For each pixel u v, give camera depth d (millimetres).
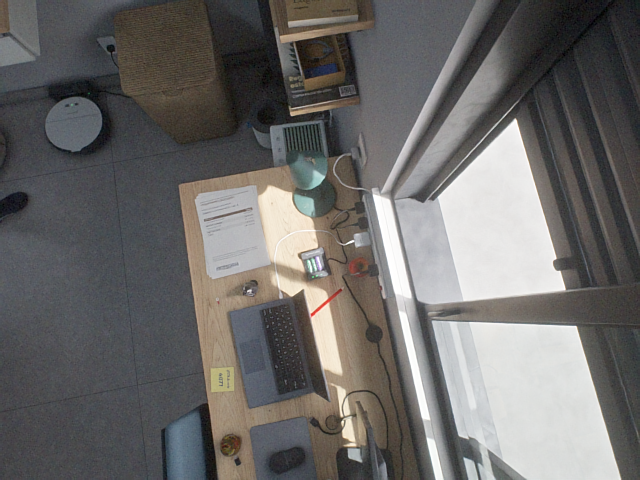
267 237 1481
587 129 502
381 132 1043
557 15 471
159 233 2244
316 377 1268
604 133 475
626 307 381
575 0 450
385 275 1252
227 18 2064
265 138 2190
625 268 482
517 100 615
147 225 2252
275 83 2358
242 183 1515
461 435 1012
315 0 890
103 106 2371
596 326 434
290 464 1314
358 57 1149
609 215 491
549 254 2266
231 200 1500
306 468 1345
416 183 1051
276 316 1416
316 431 1369
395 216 1184
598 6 435
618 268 493
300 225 1489
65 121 2264
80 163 2311
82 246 2230
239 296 1444
